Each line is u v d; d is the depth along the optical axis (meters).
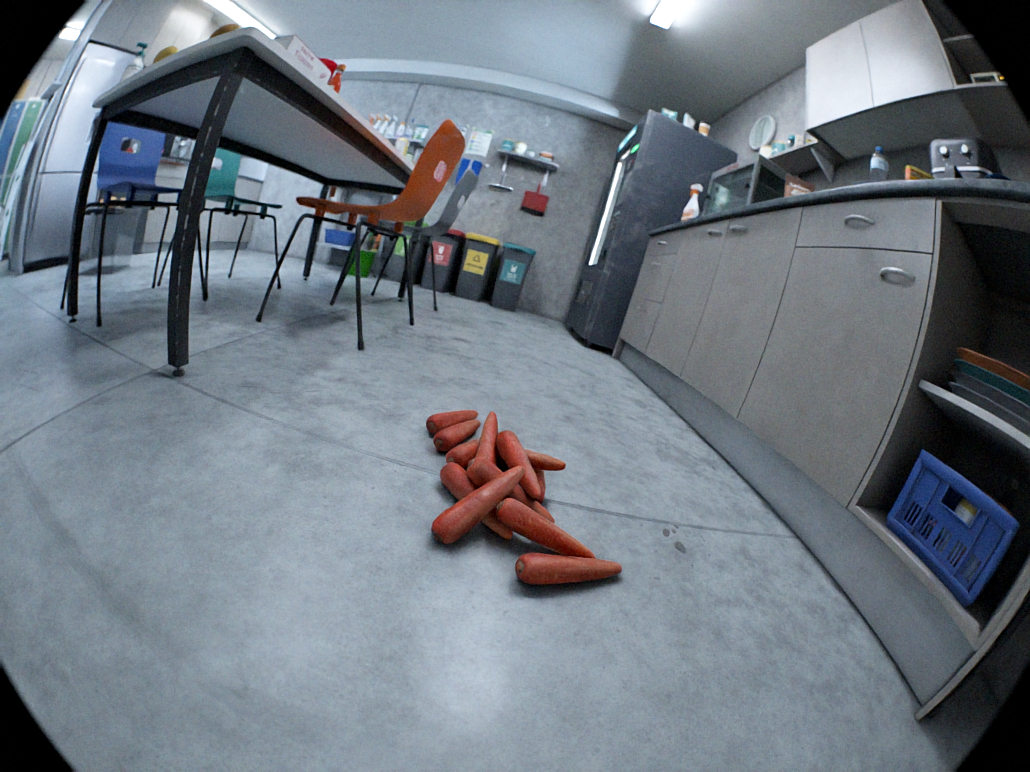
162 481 0.304
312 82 0.530
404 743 0.177
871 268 0.501
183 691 0.121
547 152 3.031
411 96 2.882
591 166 3.171
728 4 0.894
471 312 2.467
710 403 1.201
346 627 0.266
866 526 0.451
